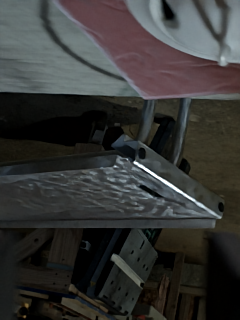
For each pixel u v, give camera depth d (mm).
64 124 3311
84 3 432
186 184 1099
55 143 3625
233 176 3546
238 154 3217
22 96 3069
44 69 547
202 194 1139
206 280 150
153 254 3263
